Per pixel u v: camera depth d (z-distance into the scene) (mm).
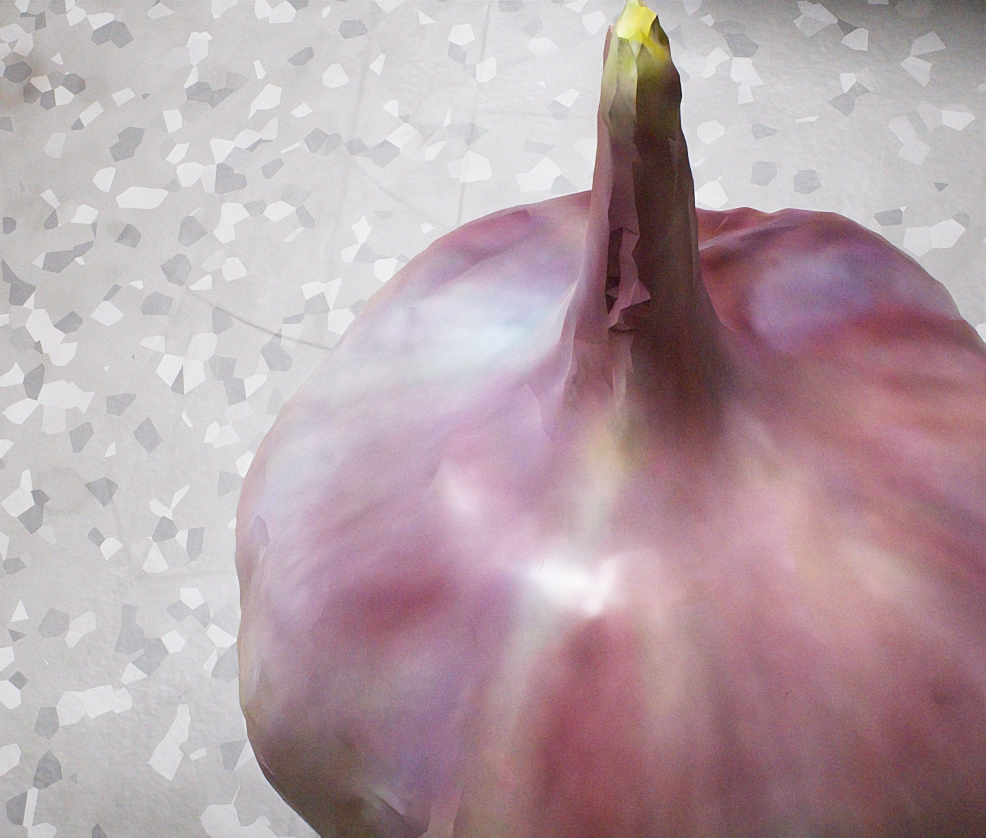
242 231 184
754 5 184
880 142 176
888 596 120
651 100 104
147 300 183
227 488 174
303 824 161
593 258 114
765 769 120
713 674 119
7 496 177
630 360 117
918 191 174
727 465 121
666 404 119
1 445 179
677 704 118
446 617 123
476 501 124
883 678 119
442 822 124
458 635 123
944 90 177
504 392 126
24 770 167
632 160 107
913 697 120
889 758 120
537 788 120
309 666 128
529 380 125
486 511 124
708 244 131
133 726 167
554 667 119
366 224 182
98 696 168
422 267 139
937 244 171
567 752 119
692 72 182
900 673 120
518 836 121
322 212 183
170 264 184
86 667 169
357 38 190
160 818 163
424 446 128
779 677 119
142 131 190
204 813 163
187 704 166
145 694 167
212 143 188
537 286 130
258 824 161
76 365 181
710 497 121
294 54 190
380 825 130
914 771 121
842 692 119
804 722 120
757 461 121
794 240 133
